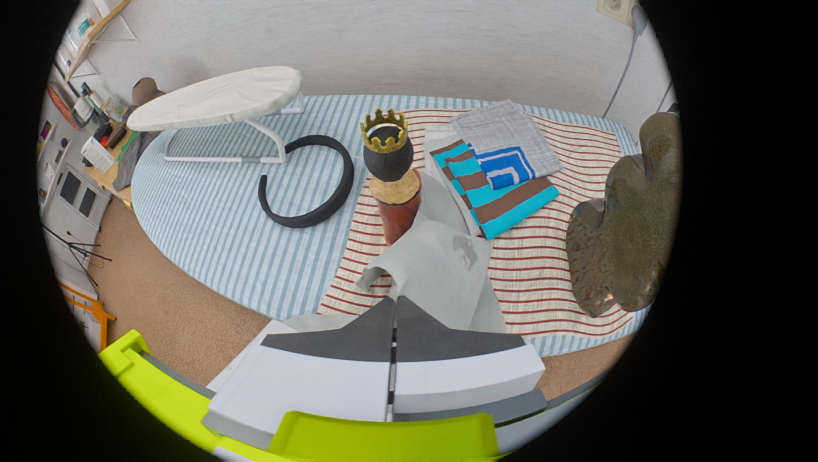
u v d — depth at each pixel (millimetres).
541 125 319
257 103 301
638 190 103
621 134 271
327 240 301
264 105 297
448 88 548
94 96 787
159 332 1040
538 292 209
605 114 398
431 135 345
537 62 413
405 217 227
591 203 181
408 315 84
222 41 551
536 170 272
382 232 291
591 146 278
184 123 335
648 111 336
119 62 657
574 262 193
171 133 517
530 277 221
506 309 211
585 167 266
